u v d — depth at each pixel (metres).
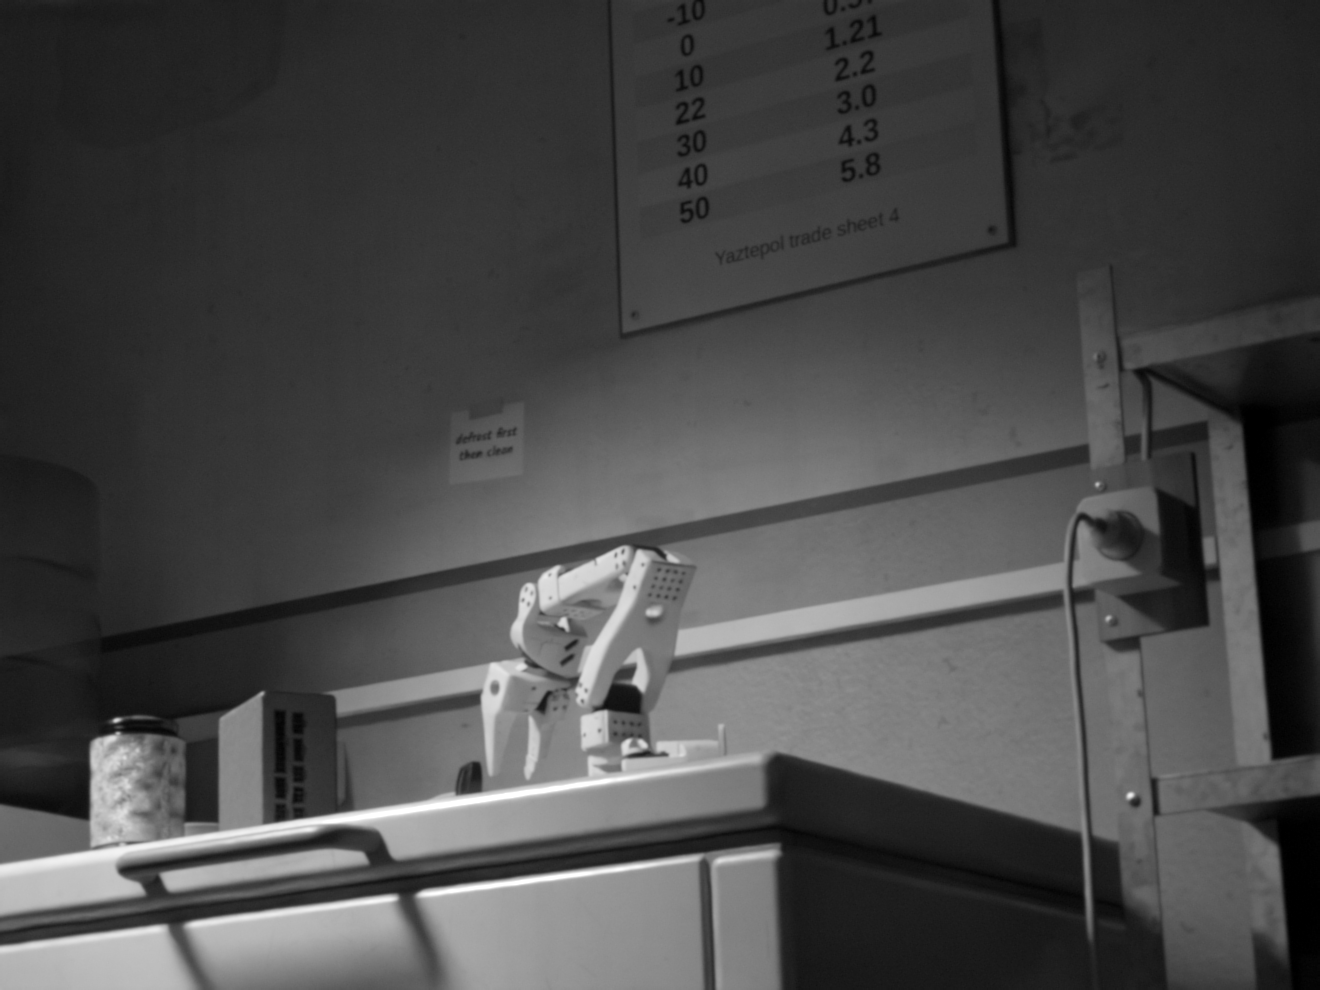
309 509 3.557
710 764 2.393
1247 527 2.899
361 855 2.553
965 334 3.141
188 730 3.568
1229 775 2.611
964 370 3.134
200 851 2.582
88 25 3.902
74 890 2.713
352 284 3.588
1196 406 2.989
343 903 2.564
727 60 3.358
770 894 2.347
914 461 3.144
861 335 3.207
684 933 2.381
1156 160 3.064
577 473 3.365
